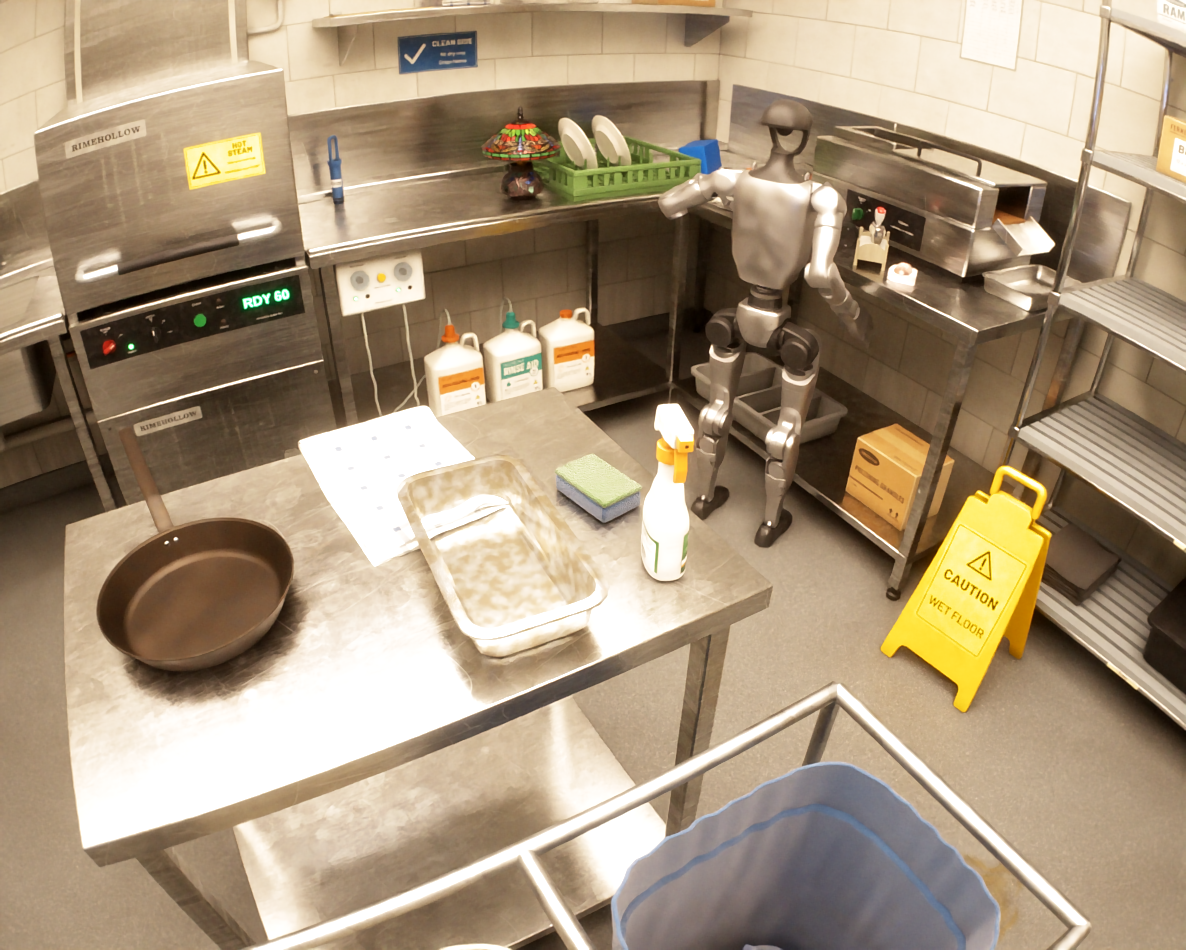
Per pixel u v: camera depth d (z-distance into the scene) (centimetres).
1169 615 169.3
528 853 69.2
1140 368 196.0
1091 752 175.6
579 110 289.1
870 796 81.6
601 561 99.9
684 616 92.1
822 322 309.2
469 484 105.9
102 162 153.3
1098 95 137.6
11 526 236.0
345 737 75.6
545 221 230.0
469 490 106.3
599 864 138.0
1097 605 193.2
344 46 224.0
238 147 171.5
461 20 247.9
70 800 151.8
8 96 172.0
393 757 76.4
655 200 246.2
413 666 84.2
